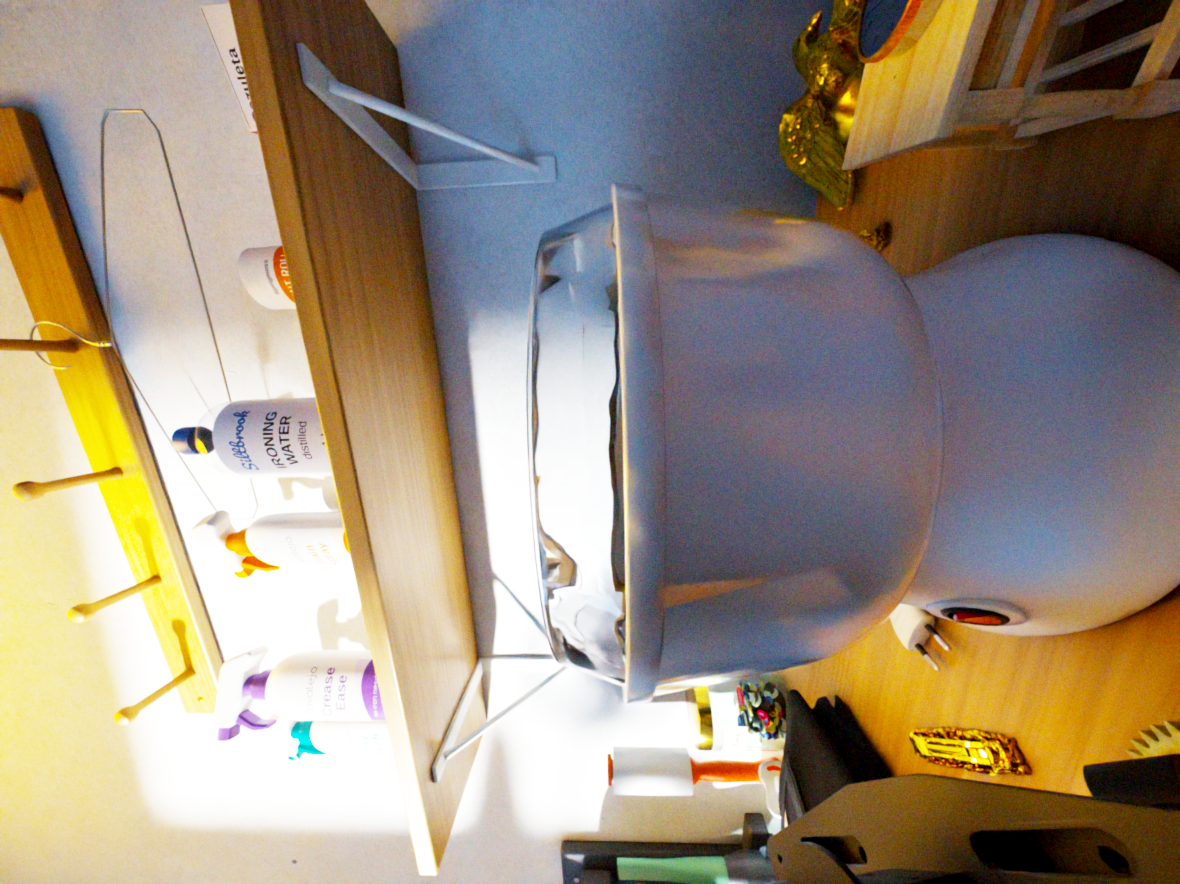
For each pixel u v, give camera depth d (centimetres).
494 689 57.3
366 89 32.1
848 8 27.4
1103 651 16.7
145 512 49.9
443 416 45.7
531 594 52.8
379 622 32.9
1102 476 13.4
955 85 13.8
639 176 39.5
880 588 12.7
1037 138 18.6
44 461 50.6
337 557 40.0
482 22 36.7
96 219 42.6
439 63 37.7
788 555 11.5
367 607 32.6
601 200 40.2
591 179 39.7
